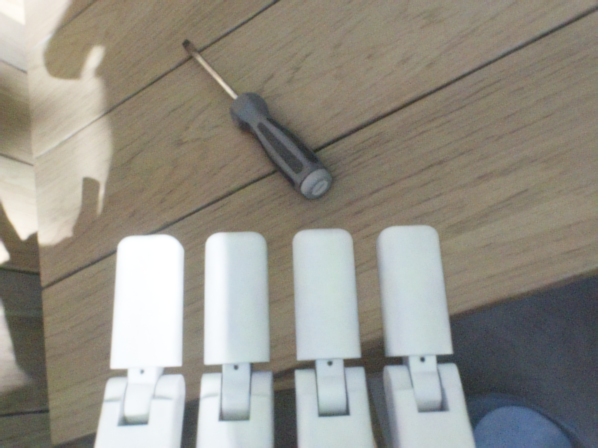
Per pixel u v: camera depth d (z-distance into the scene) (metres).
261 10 0.434
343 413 0.107
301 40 0.405
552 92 0.305
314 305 0.110
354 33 0.382
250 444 0.098
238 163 0.408
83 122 0.516
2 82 0.631
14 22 0.690
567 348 1.035
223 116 0.427
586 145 0.290
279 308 0.361
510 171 0.306
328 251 0.113
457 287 0.306
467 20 0.341
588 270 0.277
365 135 0.359
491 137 0.316
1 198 0.566
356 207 0.350
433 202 0.325
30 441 0.489
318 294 0.110
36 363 0.526
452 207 0.318
